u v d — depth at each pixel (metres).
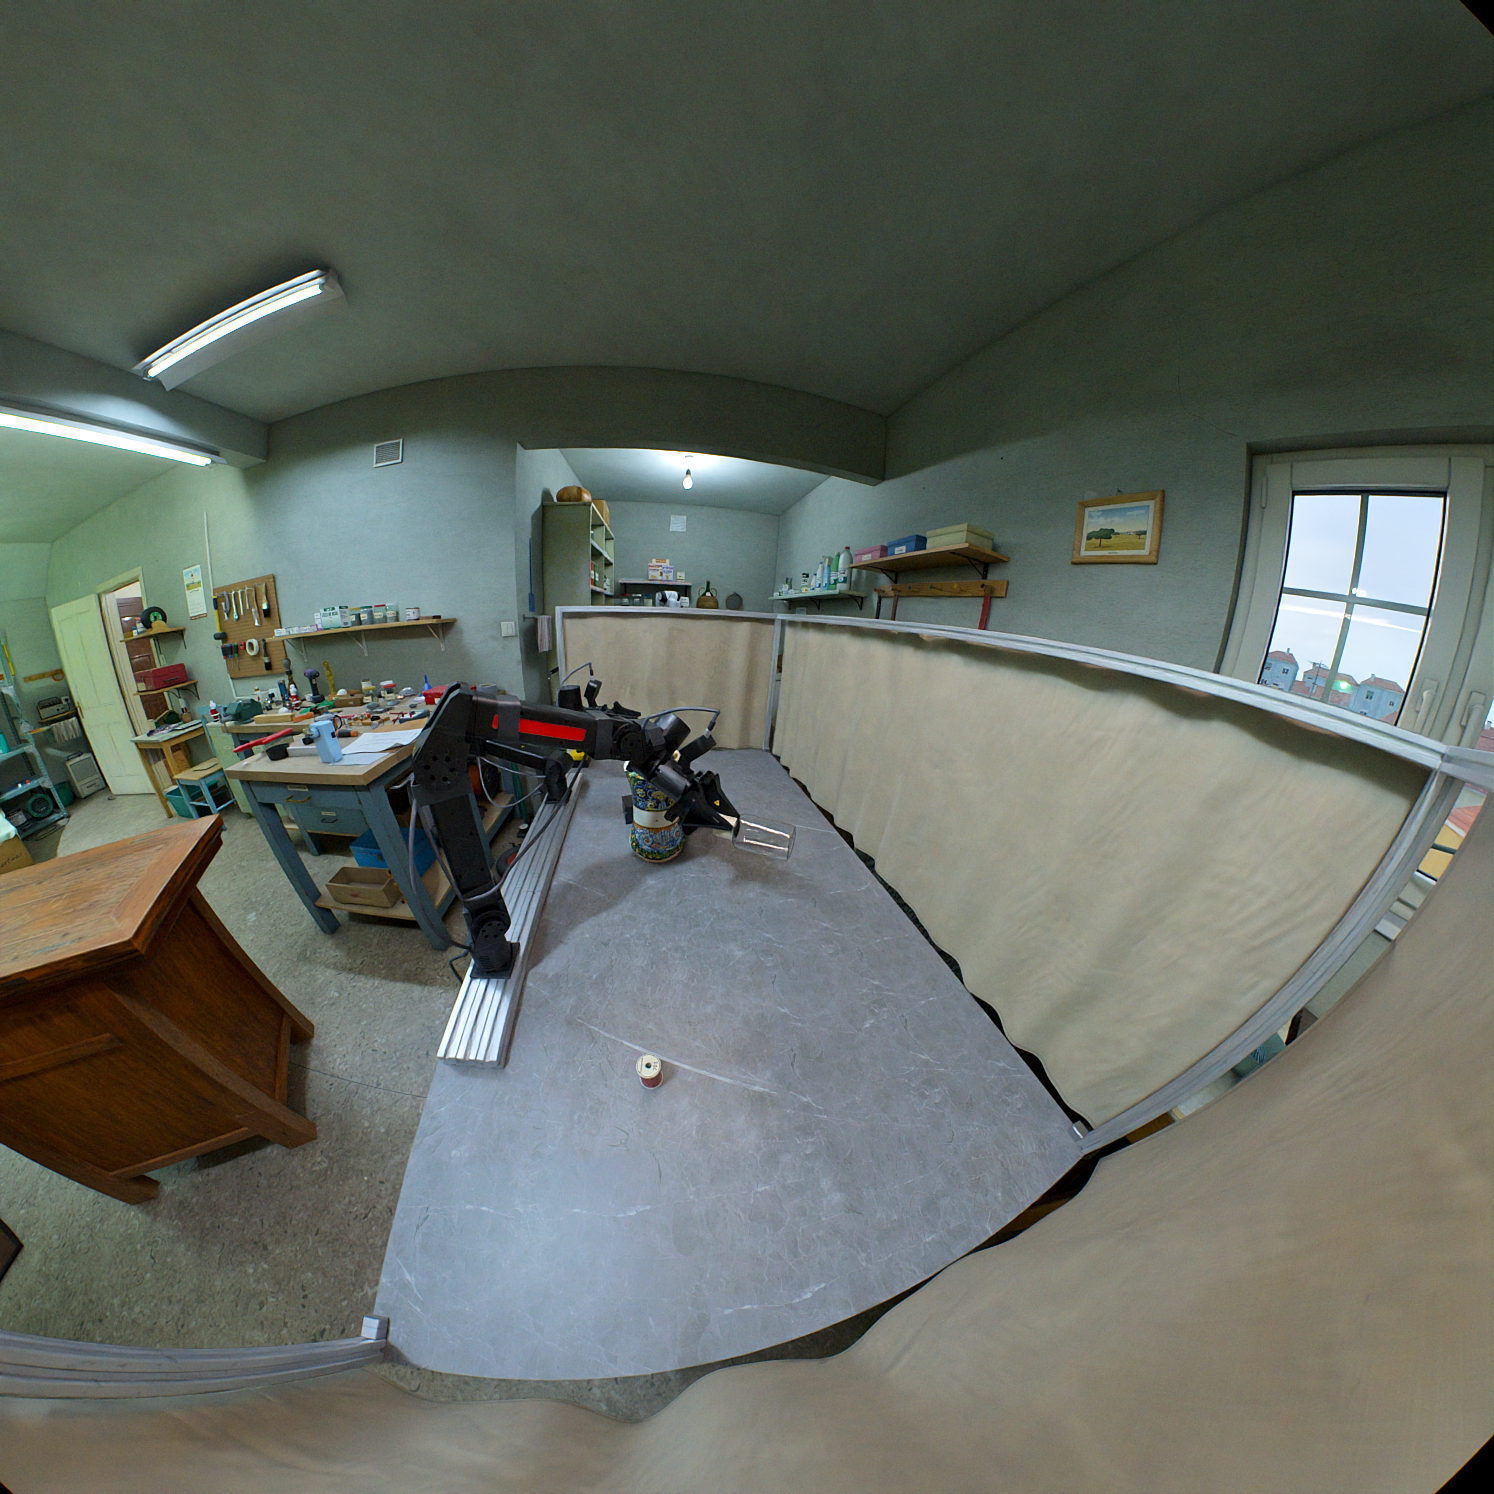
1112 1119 0.176
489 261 0.558
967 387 1.022
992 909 0.456
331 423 1.021
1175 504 0.463
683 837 0.808
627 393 1.372
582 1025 0.401
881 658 0.752
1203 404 0.298
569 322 0.951
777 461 1.695
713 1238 0.176
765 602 3.956
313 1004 0.690
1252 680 0.377
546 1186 0.203
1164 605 0.557
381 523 1.335
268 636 1.316
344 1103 0.472
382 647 1.576
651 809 0.725
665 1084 0.338
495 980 0.416
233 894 0.909
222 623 1.169
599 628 1.187
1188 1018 0.155
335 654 1.508
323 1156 0.321
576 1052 0.362
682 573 3.597
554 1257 0.138
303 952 0.846
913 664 0.655
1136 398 0.452
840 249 0.594
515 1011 0.398
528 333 0.971
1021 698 0.421
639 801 0.725
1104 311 0.400
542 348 1.089
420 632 1.605
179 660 1.114
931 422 1.287
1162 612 0.565
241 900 0.905
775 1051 0.388
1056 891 0.345
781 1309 0.110
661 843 0.753
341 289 0.406
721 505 3.385
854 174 0.328
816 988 0.486
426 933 1.047
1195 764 0.198
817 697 1.082
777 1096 0.329
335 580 1.365
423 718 1.271
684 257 0.675
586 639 1.205
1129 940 0.242
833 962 0.533
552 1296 0.103
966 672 0.522
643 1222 0.186
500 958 0.426
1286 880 0.104
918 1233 0.160
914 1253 0.142
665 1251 0.161
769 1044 0.398
